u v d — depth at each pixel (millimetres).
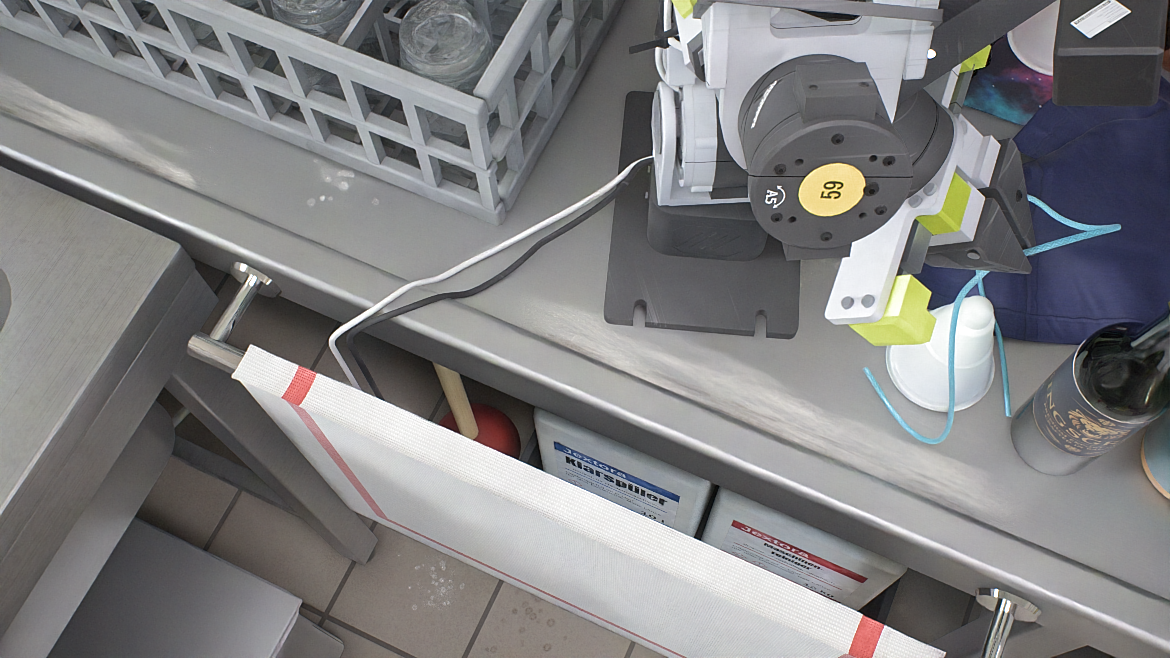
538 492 704
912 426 714
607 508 697
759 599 676
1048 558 662
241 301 765
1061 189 741
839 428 713
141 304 735
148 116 814
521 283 757
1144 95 341
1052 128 791
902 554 696
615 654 1513
